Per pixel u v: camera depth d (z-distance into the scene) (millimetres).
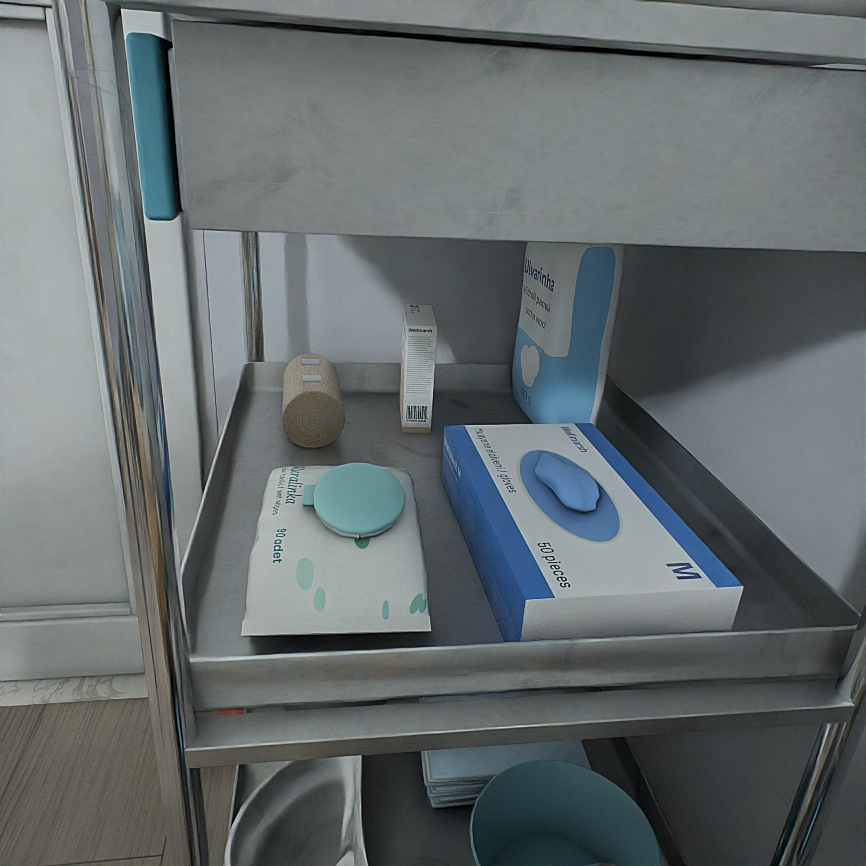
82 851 775
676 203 292
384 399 718
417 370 623
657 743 721
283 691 344
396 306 794
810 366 492
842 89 283
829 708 374
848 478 457
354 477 470
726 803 599
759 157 289
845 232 307
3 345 813
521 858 603
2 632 938
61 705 954
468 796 644
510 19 223
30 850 773
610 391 721
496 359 836
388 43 254
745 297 566
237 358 794
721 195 293
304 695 347
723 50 236
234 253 748
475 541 459
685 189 290
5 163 739
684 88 274
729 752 593
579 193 285
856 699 374
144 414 258
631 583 375
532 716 355
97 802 828
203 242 739
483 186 279
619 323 806
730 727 369
